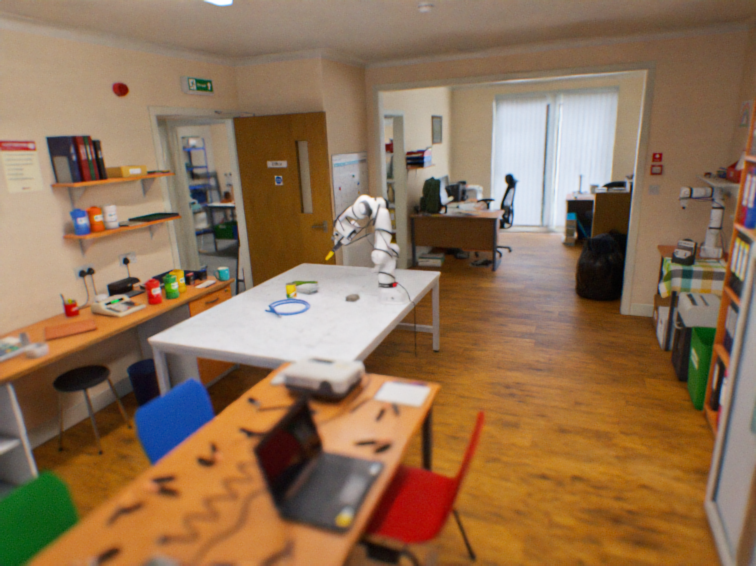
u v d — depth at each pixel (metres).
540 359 4.045
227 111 4.616
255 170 4.766
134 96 3.680
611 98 7.819
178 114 4.066
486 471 2.745
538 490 2.584
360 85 5.144
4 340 2.810
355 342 2.771
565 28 3.911
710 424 3.059
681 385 3.549
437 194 6.765
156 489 1.607
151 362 3.716
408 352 4.284
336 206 4.809
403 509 1.895
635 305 4.850
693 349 3.335
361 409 2.042
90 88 3.351
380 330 2.925
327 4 2.891
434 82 4.969
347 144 4.958
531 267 6.730
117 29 3.274
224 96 4.588
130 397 3.729
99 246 3.497
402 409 2.028
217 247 8.915
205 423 2.246
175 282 3.434
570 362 3.970
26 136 2.990
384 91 5.273
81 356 3.427
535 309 5.165
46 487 1.623
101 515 1.518
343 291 3.693
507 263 6.985
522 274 6.426
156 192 3.932
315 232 4.678
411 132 6.745
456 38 4.125
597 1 3.104
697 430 3.025
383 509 1.894
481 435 3.072
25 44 2.948
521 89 8.196
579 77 7.793
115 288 3.440
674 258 3.975
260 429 1.932
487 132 8.586
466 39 4.190
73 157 3.059
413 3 2.954
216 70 4.466
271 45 4.068
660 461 2.763
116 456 3.026
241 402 2.138
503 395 3.522
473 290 5.870
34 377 3.136
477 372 3.874
